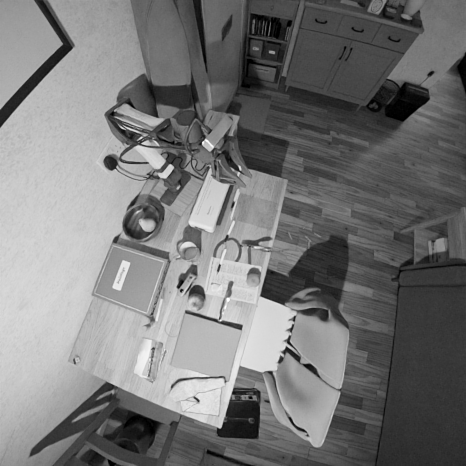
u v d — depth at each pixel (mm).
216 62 1301
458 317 863
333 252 1549
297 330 833
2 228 389
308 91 2138
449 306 924
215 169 482
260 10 1463
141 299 716
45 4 317
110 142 633
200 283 776
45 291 545
